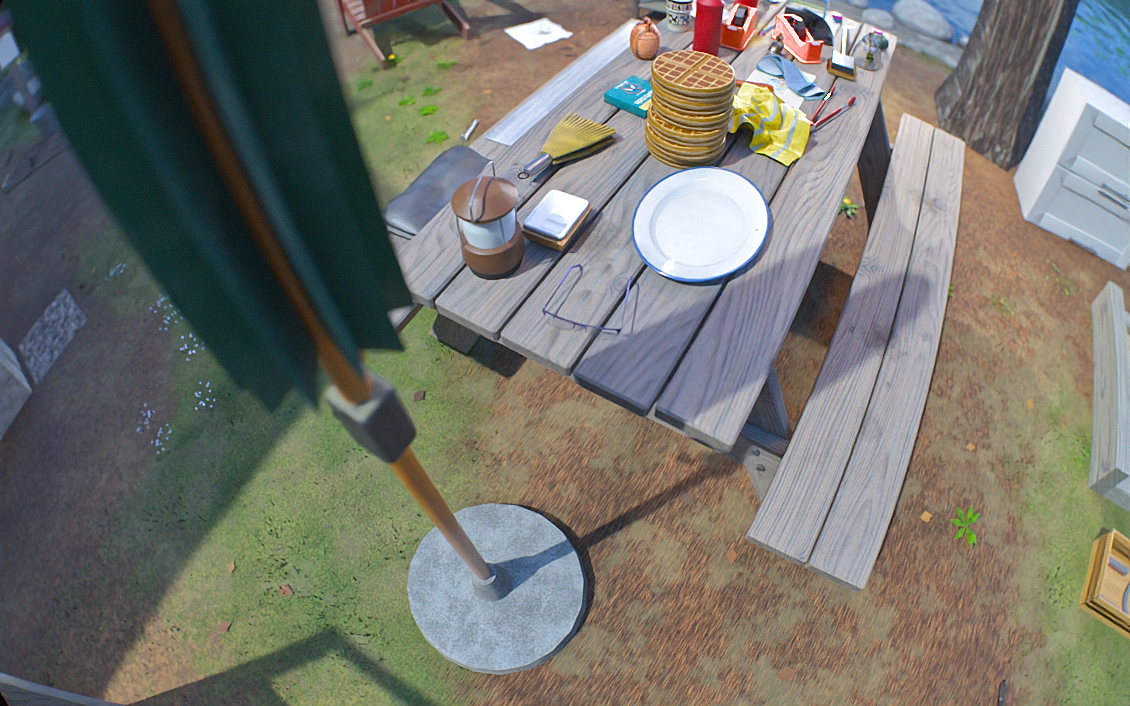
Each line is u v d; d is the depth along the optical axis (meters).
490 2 3.439
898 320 1.438
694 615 1.449
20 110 3.777
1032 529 1.491
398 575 1.516
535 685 1.352
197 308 0.358
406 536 1.580
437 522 0.945
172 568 1.477
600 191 1.252
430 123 2.634
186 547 1.521
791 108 1.345
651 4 3.141
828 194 1.254
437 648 1.362
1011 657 1.266
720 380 0.993
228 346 0.399
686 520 1.600
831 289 2.044
